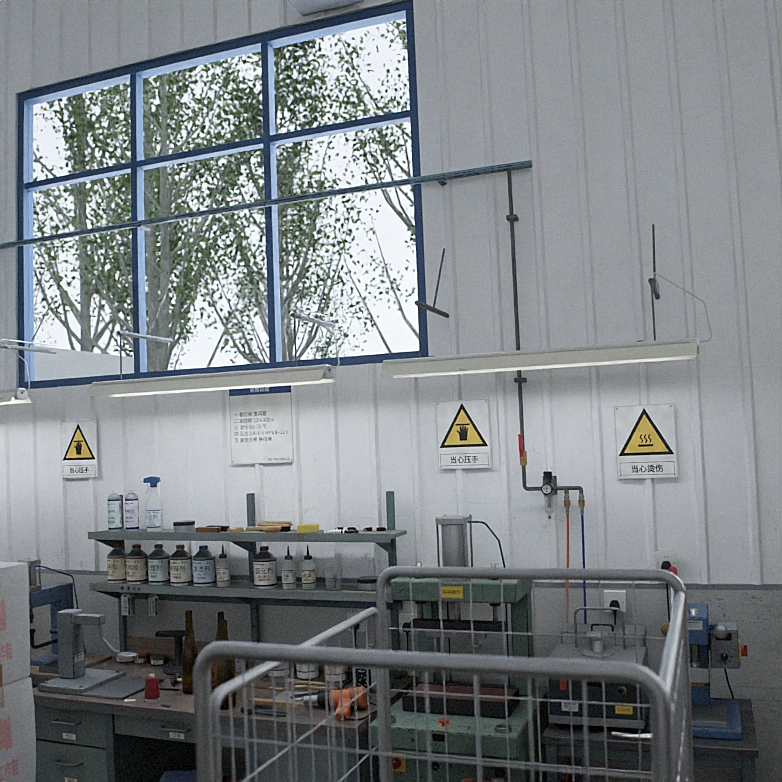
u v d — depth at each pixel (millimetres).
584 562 3484
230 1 4261
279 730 3194
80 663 3788
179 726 3386
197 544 4208
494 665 1091
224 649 1231
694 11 3464
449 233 3788
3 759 2162
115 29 4490
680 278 3452
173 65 4412
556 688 3046
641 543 3468
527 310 3670
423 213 3853
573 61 3618
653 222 3497
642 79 3531
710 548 3373
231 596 3816
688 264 3425
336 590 3717
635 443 3471
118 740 3526
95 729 3532
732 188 3374
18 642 2246
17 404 4650
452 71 3829
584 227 3579
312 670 3774
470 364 3264
